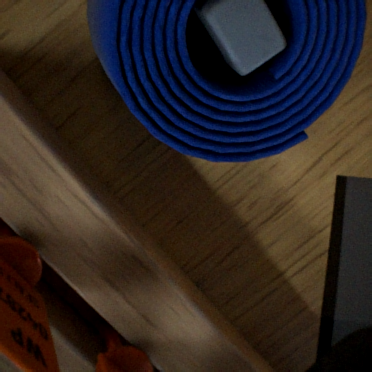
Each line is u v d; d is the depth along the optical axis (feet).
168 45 0.647
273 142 0.712
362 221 0.343
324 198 0.897
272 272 0.918
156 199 0.835
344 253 0.322
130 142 0.800
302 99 0.704
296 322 0.960
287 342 0.969
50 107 0.761
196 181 0.840
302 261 0.924
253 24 0.657
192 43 0.776
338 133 0.867
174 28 0.642
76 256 0.722
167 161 0.821
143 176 0.820
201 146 0.693
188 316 0.786
